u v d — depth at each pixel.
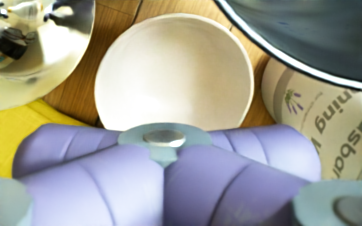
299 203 0.056
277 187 0.060
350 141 0.181
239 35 0.278
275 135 0.084
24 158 0.082
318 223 0.052
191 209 0.064
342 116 0.192
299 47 0.086
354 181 0.062
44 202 0.058
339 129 0.190
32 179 0.064
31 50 0.195
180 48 0.268
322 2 0.131
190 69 0.274
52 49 0.198
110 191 0.064
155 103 0.278
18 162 0.083
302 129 0.221
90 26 0.197
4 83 0.202
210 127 0.260
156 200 0.068
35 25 0.188
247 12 0.112
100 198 0.062
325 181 0.062
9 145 0.286
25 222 0.053
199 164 0.069
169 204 0.067
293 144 0.082
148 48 0.265
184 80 0.277
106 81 0.240
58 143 0.082
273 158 0.079
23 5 0.179
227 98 0.258
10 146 0.286
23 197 0.058
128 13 0.264
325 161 0.196
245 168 0.067
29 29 0.187
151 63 0.270
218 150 0.075
